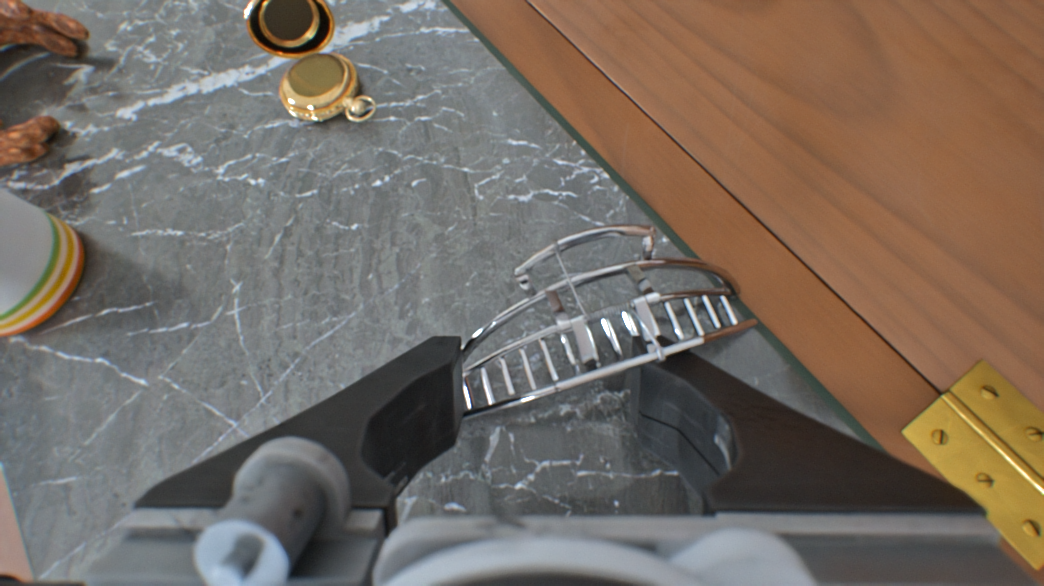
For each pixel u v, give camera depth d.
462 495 0.166
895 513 0.081
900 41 0.219
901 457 0.162
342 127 0.223
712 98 0.216
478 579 0.051
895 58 0.216
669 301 0.184
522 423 0.173
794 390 0.170
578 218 0.199
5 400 0.189
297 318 0.192
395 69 0.232
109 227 0.213
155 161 0.224
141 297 0.200
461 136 0.216
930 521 0.079
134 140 0.229
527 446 0.170
